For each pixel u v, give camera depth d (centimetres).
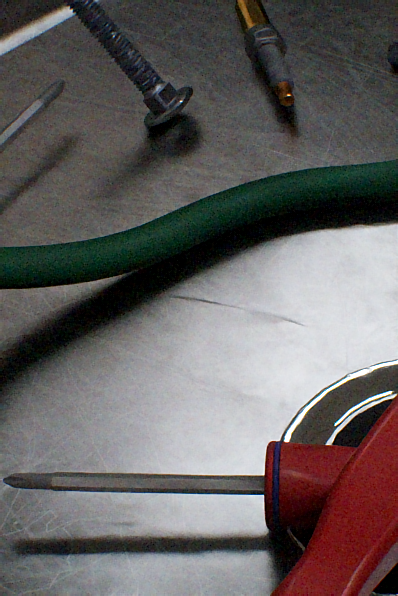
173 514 45.6
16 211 55.2
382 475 40.4
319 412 47.5
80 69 60.5
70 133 57.9
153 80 56.4
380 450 40.8
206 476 44.5
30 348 50.6
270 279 51.7
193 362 49.6
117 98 59.0
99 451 47.4
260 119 57.4
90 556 44.8
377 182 52.8
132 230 51.7
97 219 54.5
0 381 49.7
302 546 44.3
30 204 55.4
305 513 43.3
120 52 55.9
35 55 61.4
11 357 50.4
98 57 60.9
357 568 39.3
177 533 45.1
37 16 62.5
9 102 59.5
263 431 47.4
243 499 45.7
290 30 61.0
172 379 49.1
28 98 59.6
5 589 44.3
